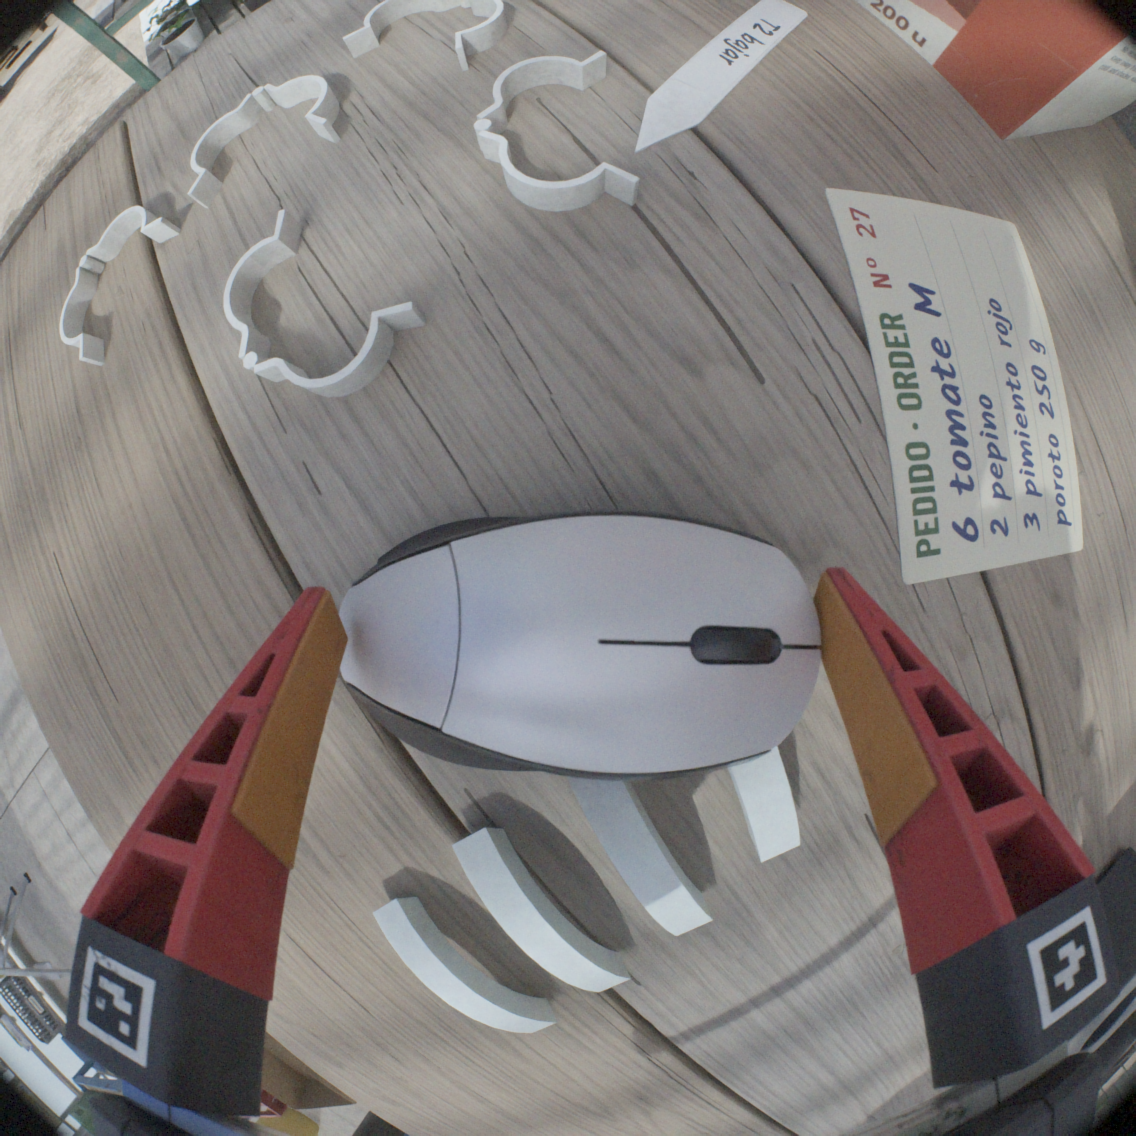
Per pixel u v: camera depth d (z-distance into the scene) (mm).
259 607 127
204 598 127
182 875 55
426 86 115
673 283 119
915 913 59
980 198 112
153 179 118
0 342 124
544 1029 135
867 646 83
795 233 118
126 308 122
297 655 86
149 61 736
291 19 112
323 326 121
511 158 114
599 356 120
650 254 118
